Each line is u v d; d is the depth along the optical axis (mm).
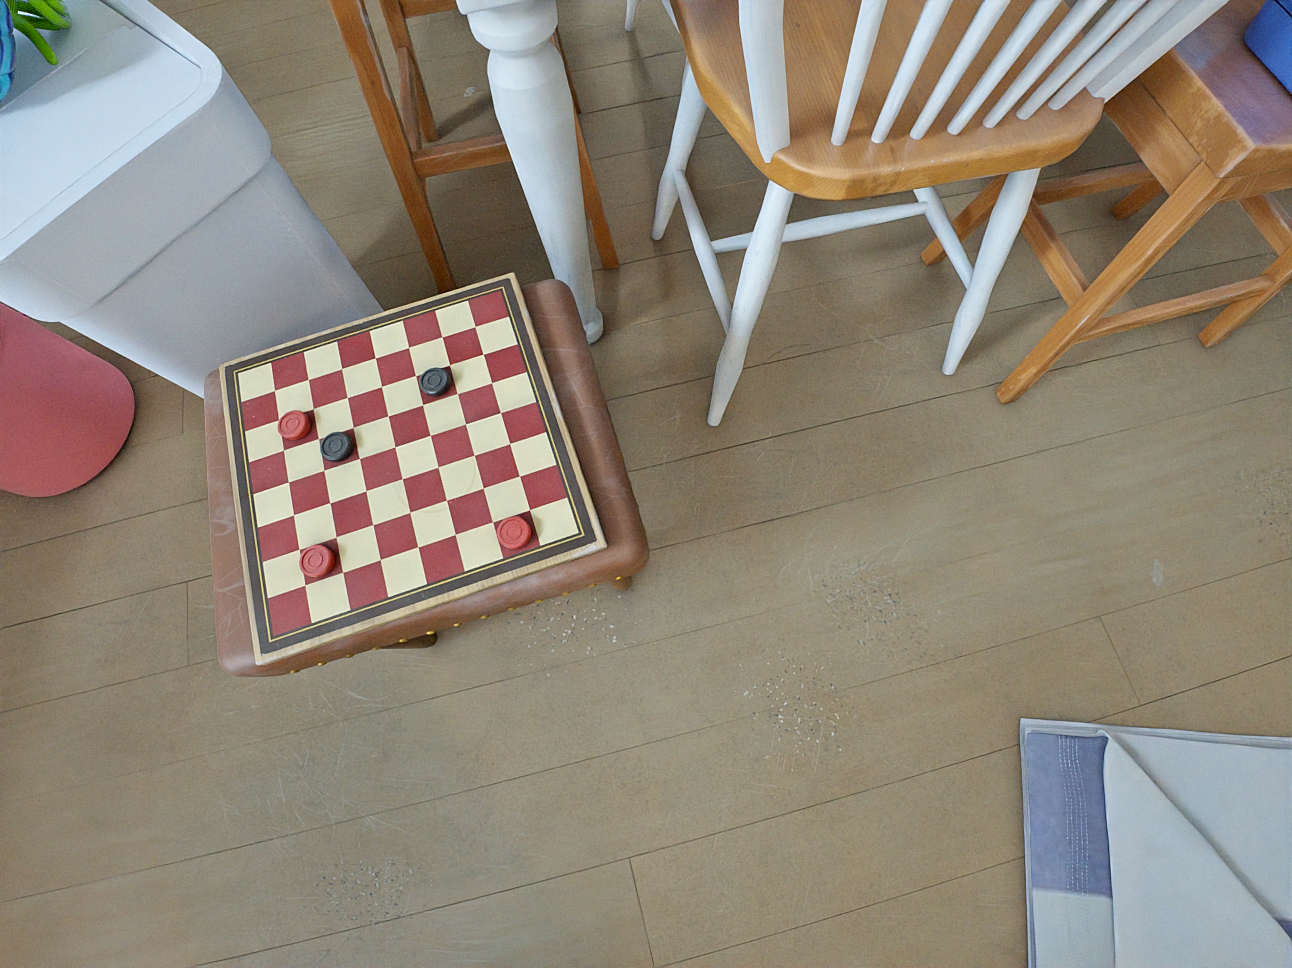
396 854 729
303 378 510
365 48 599
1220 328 896
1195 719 760
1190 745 739
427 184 1069
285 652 437
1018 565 829
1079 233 1010
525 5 449
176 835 738
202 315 571
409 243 1027
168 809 748
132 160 430
